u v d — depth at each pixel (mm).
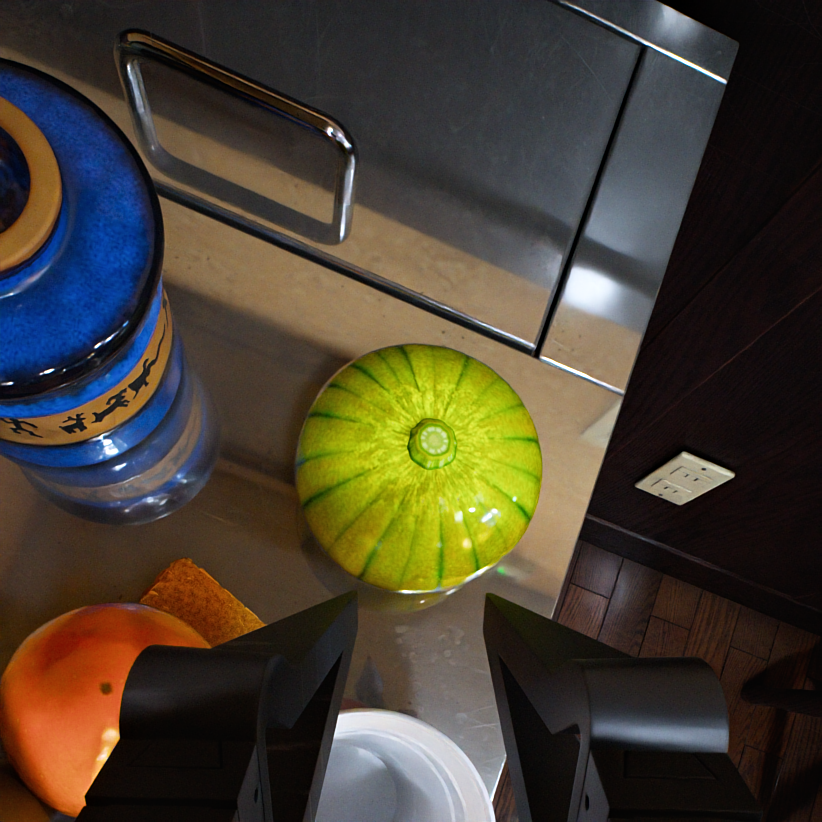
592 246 359
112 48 327
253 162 333
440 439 255
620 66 368
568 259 368
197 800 90
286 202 334
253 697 100
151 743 100
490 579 337
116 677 228
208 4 336
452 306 343
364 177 341
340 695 159
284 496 325
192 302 326
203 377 324
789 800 1223
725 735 99
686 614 1221
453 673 330
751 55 405
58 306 223
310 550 325
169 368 296
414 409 258
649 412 776
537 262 352
